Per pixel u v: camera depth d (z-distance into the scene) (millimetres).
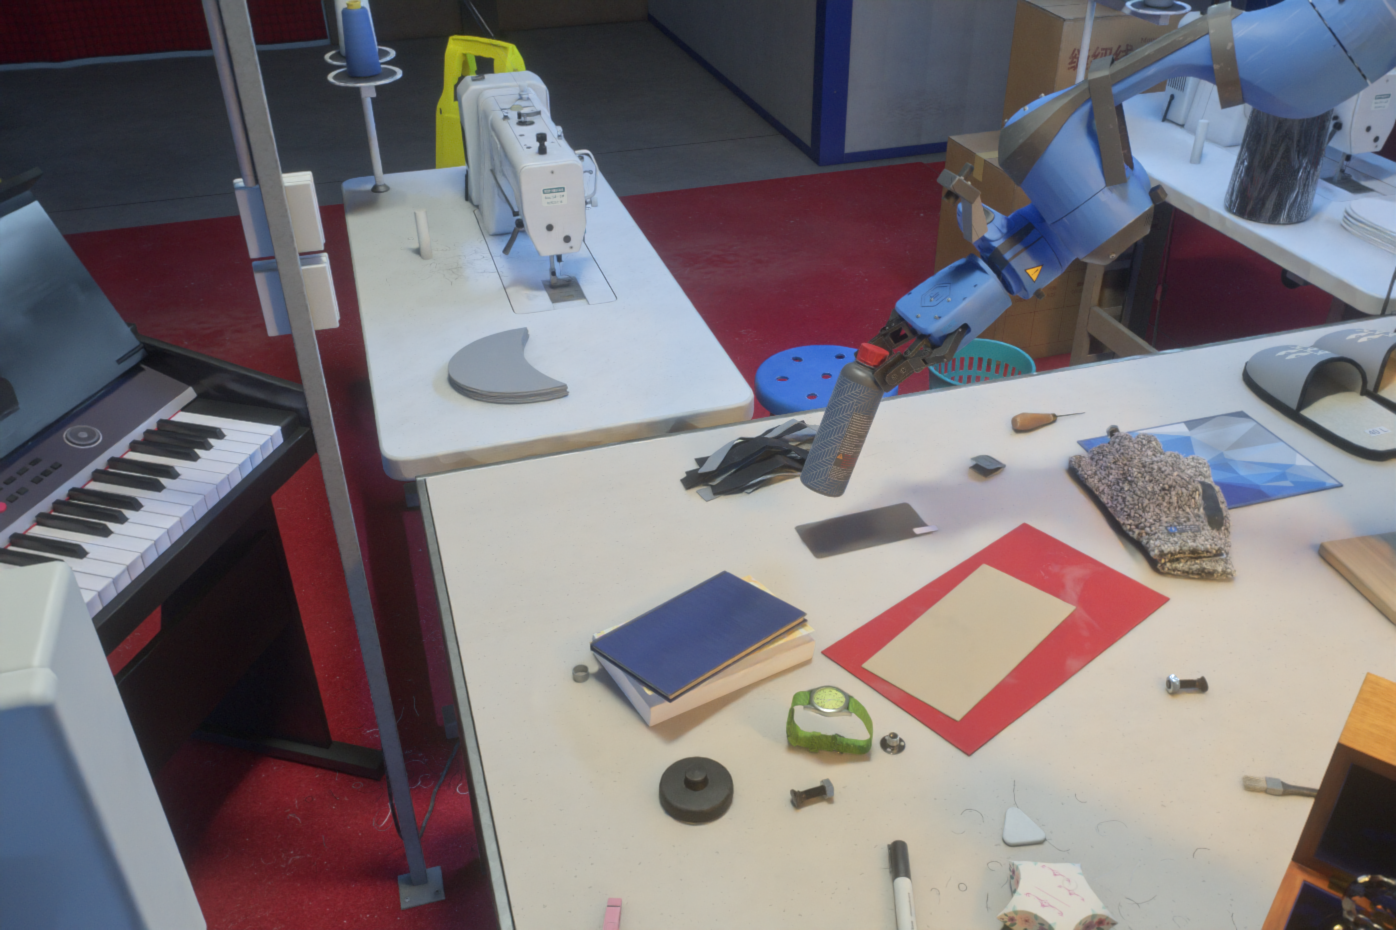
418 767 2179
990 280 1314
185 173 4916
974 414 1708
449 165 2938
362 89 2161
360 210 2438
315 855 2016
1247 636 1304
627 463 1610
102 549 1488
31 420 1591
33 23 6213
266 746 2188
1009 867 1032
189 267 4101
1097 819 1096
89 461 1624
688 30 6364
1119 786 1128
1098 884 1036
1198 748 1167
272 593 1940
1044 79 3148
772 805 1113
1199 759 1155
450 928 1894
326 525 2818
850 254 4135
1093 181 1210
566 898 1030
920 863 1057
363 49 2129
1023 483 1559
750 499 1535
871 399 1357
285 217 1335
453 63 2844
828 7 4563
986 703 1218
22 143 5271
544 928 1005
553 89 5899
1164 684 1243
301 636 2033
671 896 1031
